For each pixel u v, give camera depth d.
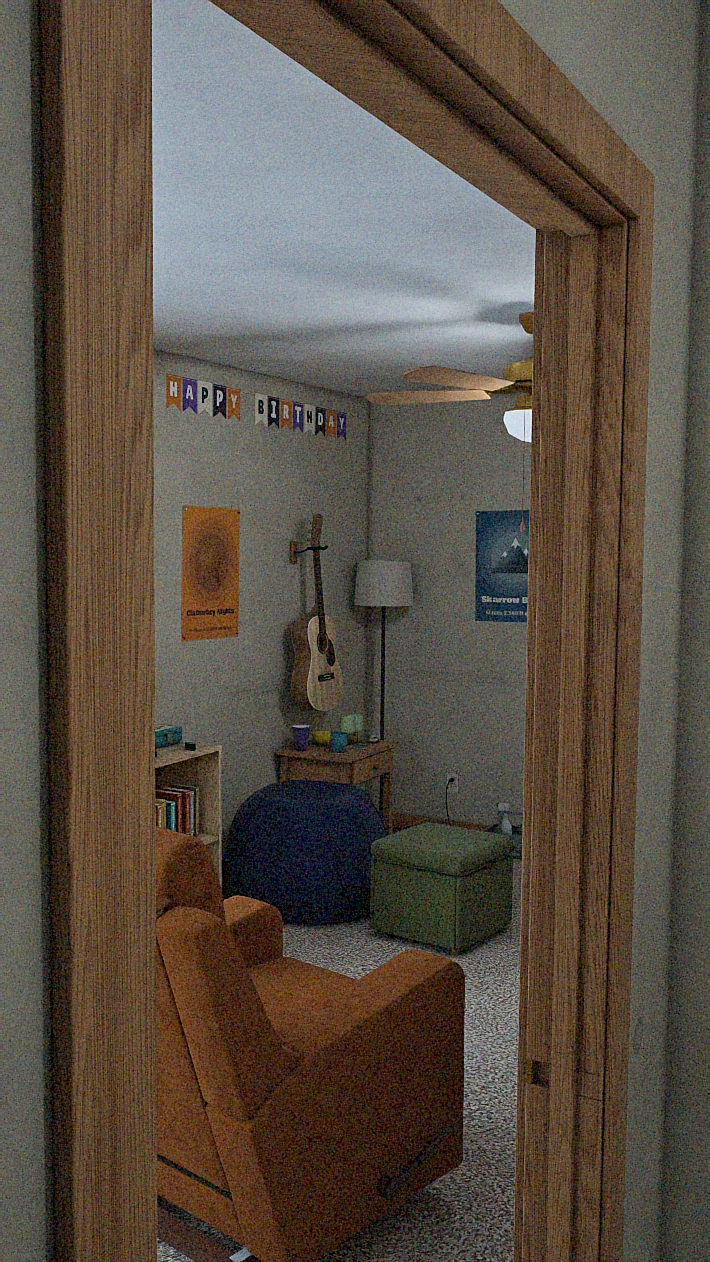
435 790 6.562
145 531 0.579
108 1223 0.579
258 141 2.277
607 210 1.307
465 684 6.431
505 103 1.002
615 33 1.285
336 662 5.988
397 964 2.881
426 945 4.782
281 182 2.542
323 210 2.759
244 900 3.340
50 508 0.533
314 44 0.842
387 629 6.638
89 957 0.557
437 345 4.708
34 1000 0.545
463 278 3.475
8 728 0.522
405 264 3.302
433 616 6.496
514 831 6.340
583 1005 1.448
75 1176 0.556
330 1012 2.675
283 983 3.092
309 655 5.778
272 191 2.609
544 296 1.411
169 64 1.906
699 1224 1.751
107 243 0.544
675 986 1.744
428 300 3.806
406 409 6.489
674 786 1.721
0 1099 0.528
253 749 5.695
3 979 0.527
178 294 3.747
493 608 6.321
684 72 1.571
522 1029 1.495
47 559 0.536
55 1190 0.561
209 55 1.869
